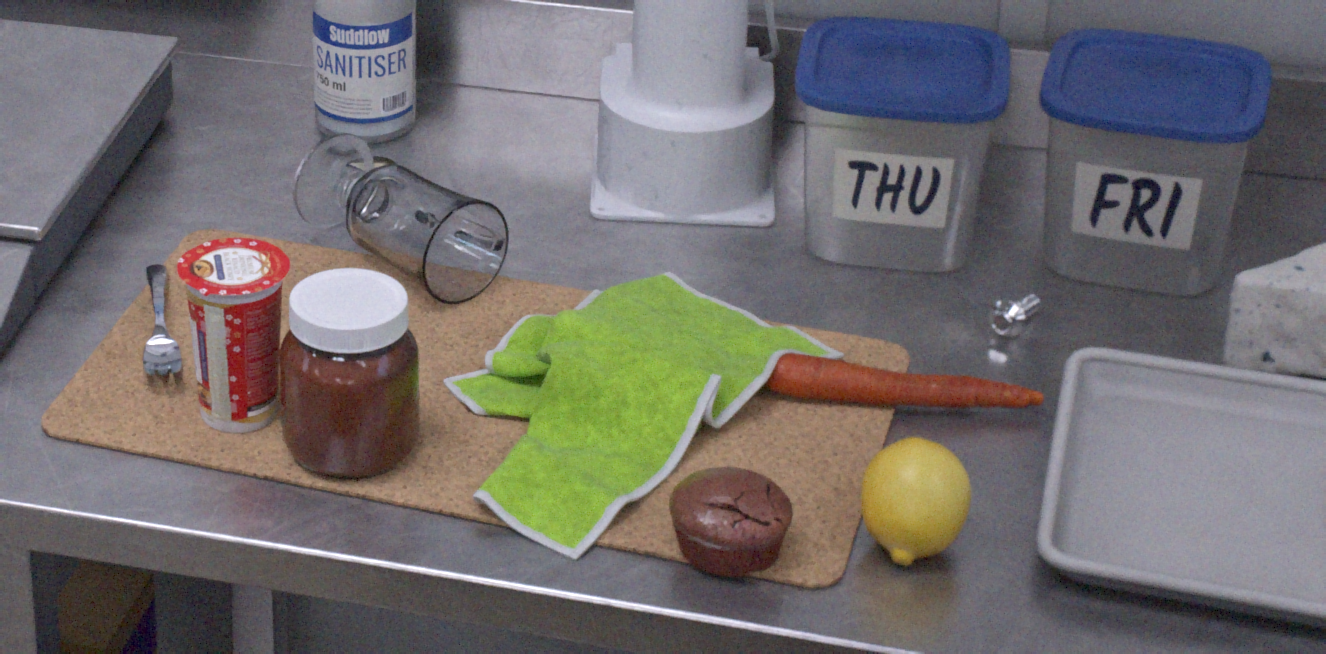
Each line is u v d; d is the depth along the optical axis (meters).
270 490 1.692
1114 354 1.765
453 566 1.620
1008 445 1.719
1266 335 1.771
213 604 2.521
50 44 2.115
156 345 1.830
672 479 1.687
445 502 1.671
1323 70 1.986
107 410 1.769
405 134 2.104
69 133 1.983
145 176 2.055
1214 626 1.562
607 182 2.000
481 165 2.057
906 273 1.904
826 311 1.863
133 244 1.965
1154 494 1.667
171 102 2.135
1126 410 1.746
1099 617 1.569
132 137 2.049
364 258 1.932
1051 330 1.836
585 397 1.718
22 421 1.767
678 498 1.609
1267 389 1.740
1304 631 1.557
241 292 1.684
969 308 1.862
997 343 1.823
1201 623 1.564
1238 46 1.901
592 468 1.681
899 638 1.555
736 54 1.948
